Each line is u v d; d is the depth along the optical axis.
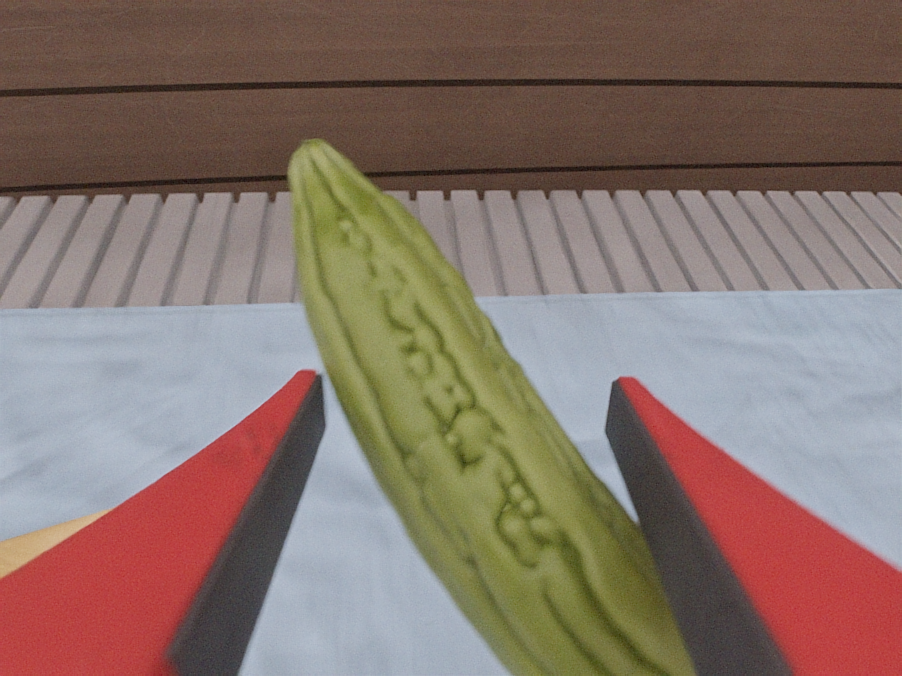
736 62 0.617
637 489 0.091
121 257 0.473
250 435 0.085
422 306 0.096
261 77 0.562
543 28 0.563
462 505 0.088
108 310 0.433
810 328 0.463
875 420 0.406
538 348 0.432
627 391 0.102
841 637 0.052
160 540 0.063
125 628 0.052
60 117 0.563
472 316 0.101
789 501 0.071
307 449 0.097
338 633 0.297
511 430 0.091
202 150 0.613
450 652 0.294
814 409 0.409
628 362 0.428
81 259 0.469
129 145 0.596
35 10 0.487
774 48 0.610
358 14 0.530
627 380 0.106
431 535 0.093
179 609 0.055
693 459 0.081
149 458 0.355
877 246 0.542
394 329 0.095
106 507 0.333
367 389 0.096
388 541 0.330
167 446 0.362
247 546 0.069
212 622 0.059
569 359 0.427
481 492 0.088
